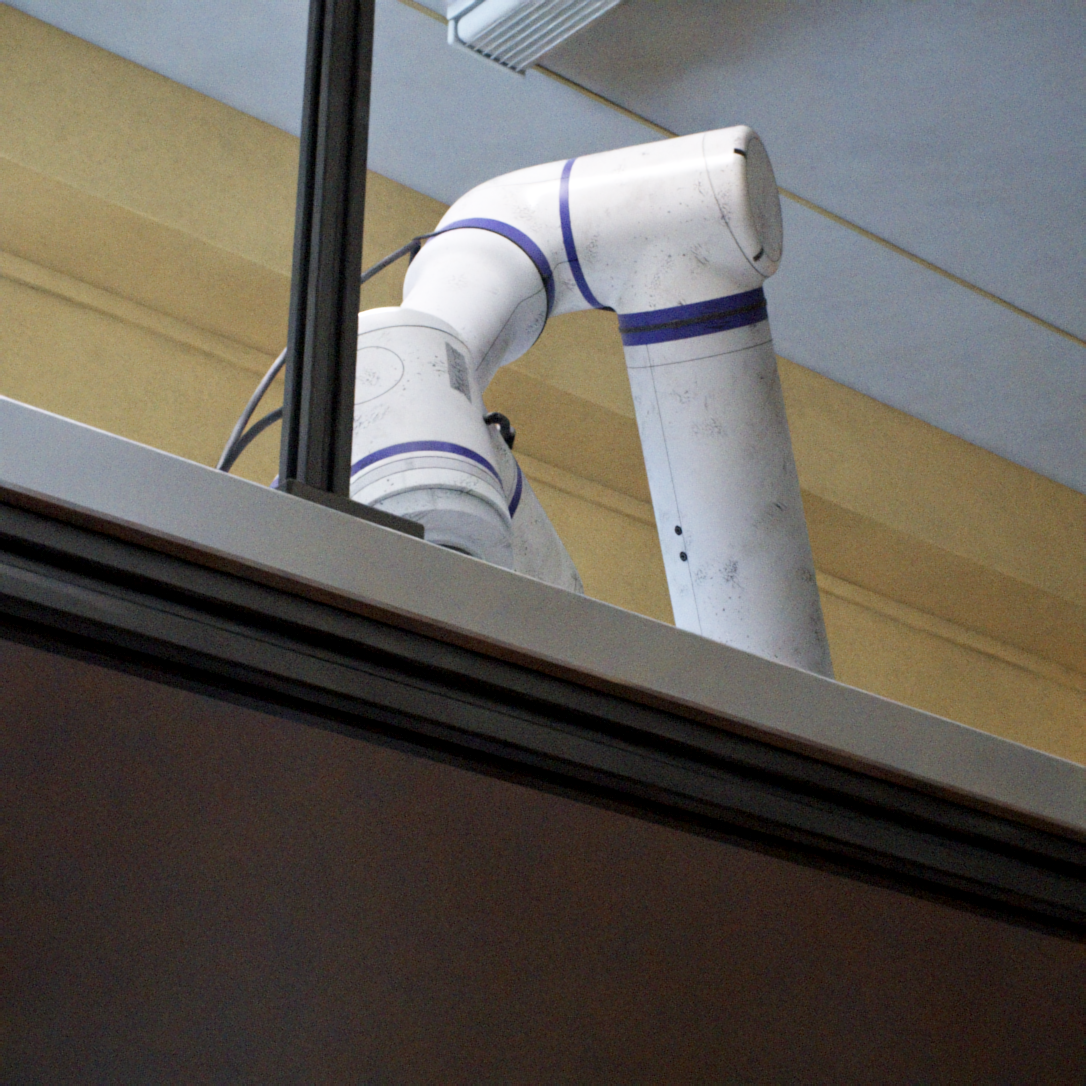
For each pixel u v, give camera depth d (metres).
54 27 4.469
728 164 1.980
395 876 1.179
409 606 0.906
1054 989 1.333
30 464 0.826
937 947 1.267
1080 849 1.114
